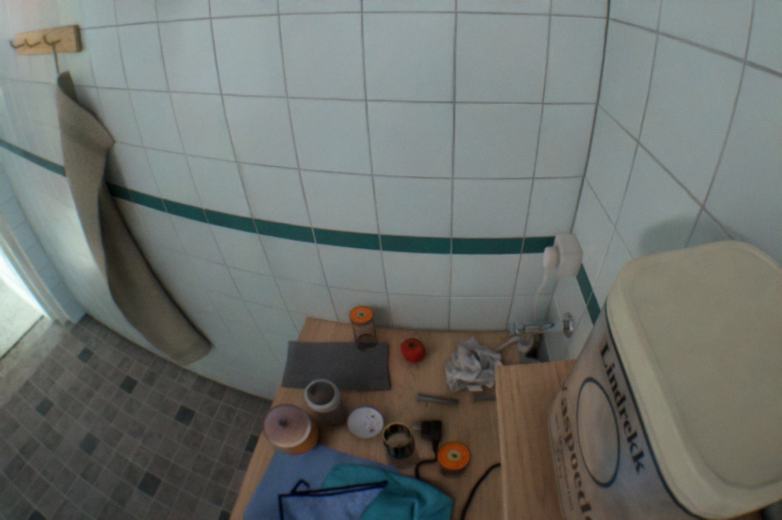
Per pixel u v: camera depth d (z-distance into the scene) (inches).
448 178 23.82
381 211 24.82
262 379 36.58
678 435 2.47
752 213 7.83
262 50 21.55
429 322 28.80
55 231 31.94
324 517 9.70
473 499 12.37
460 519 10.66
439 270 26.49
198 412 32.20
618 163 18.22
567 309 23.22
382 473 14.16
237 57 21.75
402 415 19.80
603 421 4.47
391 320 29.02
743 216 8.22
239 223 26.13
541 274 26.44
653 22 14.90
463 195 24.14
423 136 22.88
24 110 24.94
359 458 15.40
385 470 14.55
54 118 24.67
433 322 28.78
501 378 9.35
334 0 20.51
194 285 29.97
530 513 4.29
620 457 3.37
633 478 2.74
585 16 20.36
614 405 4.34
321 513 9.98
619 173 17.98
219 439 28.67
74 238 31.23
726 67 9.81
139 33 21.44
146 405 28.70
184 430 27.58
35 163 27.52
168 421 27.83
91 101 23.56
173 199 26.00
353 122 22.77
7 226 28.56
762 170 7.72
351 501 11.28
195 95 22.72
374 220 25.11
